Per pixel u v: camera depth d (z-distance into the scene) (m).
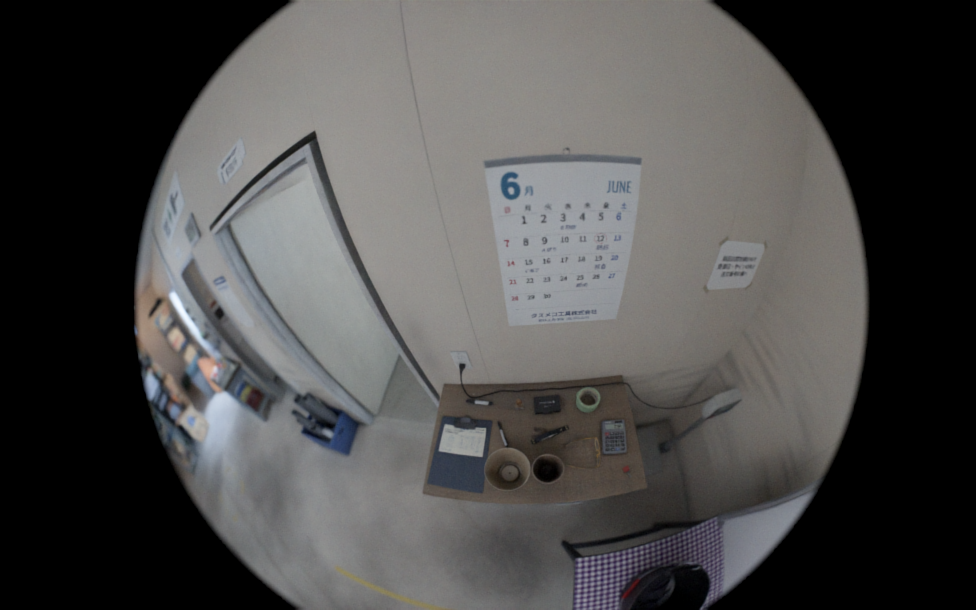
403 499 1.292
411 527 1.115
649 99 0.331
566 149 0.433
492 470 0.736
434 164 0.482
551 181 0.497
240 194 0.494
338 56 0.257
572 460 0.754
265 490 1.048
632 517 1.000
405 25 0.237
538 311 0.762
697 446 1.040
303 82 0.278
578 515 1.115
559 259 0.634
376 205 0.547
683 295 0.687
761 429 0.537
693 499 0.878
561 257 0.629
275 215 0.940
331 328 1.485
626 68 0.292
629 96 0.338
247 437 1.485
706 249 0.561
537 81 0.347
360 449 1.614
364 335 1.890
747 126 0.275
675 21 0.152
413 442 1.683
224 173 0.373
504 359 0.949
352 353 1.699
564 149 0.445
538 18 0.237
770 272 0.562
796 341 0.421
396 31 0.245
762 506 0.225
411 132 0.427
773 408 0.496
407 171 0.491
